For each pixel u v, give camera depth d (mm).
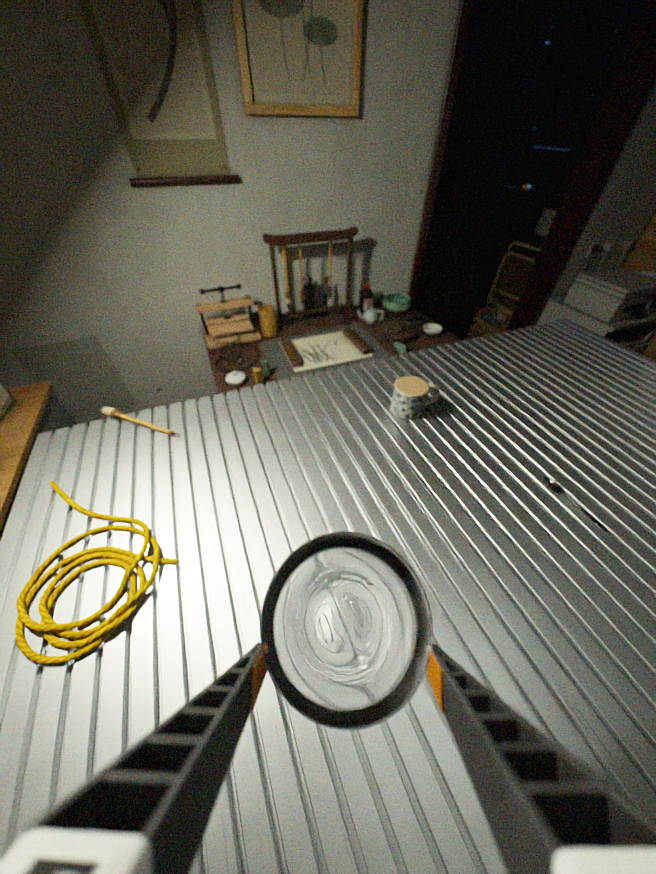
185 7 802
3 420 890
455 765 377
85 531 588
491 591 522
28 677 430
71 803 65
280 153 1082
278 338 1335
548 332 1196
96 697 423
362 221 1337
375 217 1346
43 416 952
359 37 947
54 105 829
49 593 500
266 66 923
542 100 4822
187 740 83
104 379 1365
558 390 929
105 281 1136
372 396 905
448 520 616
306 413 838
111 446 743
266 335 1332
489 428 806
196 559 553
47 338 1184
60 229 998
